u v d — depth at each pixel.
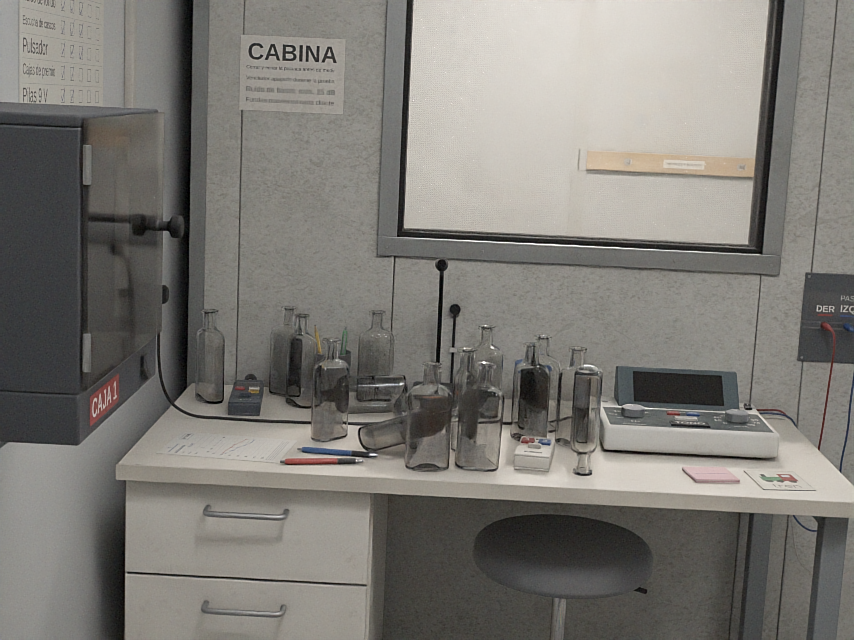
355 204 2.733
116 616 2.491
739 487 2.218
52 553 2.060
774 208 2.703
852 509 2.167
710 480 2.233
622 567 2.349
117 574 2.482
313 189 2.730
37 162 1.221
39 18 1.864
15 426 1.264
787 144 2.681
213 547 2.232
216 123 2.714
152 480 2.191
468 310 2.763
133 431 2.553
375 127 2.705
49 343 1.250
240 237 2.751
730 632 2.866
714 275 2.737
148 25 2.512
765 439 2.375
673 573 2.847
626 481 2.223
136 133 1.399
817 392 2.772
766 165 2.706
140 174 1.426
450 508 2.836
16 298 1.243
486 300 2.759
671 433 2.378
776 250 2.717
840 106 2.673
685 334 2.759
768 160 2.704
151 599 2.250
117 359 1.366
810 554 2.831
